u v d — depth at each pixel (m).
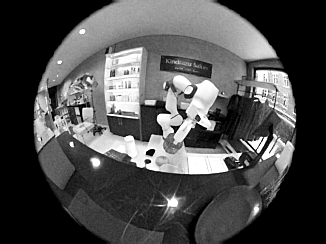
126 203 0.064
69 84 1.497
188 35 0.880
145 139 1.801
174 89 0.662
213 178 0.110
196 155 0.572
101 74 1.424
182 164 0.475
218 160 0.499
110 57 1.076
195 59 1.171
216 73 1.223
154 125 1.563
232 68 1.066
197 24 0.479
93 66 1.288
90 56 1.098
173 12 0.290
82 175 0.070
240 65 0.953
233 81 1.202
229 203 0.051
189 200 0.078
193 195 0.085
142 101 1.552
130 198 0.073
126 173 0.112
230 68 1.082
